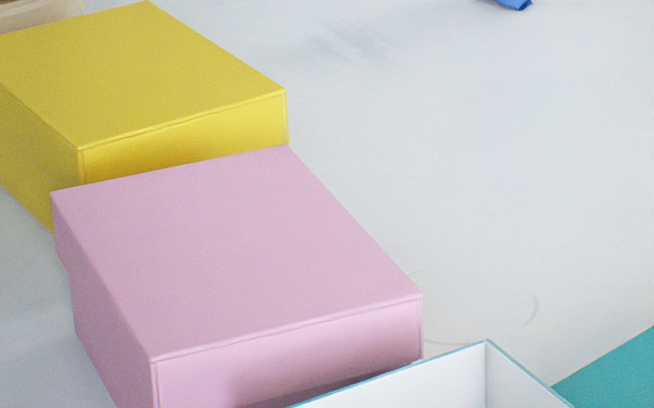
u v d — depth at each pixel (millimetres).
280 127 690
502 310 646
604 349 623
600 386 560
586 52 858
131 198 605
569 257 681
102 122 658
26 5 790
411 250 686
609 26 888
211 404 531
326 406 504
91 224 588
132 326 531
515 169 747
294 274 560
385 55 854
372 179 739
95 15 753
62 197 605
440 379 525
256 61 847
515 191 730
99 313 569
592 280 666
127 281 555
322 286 553
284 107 688
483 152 761
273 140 690
